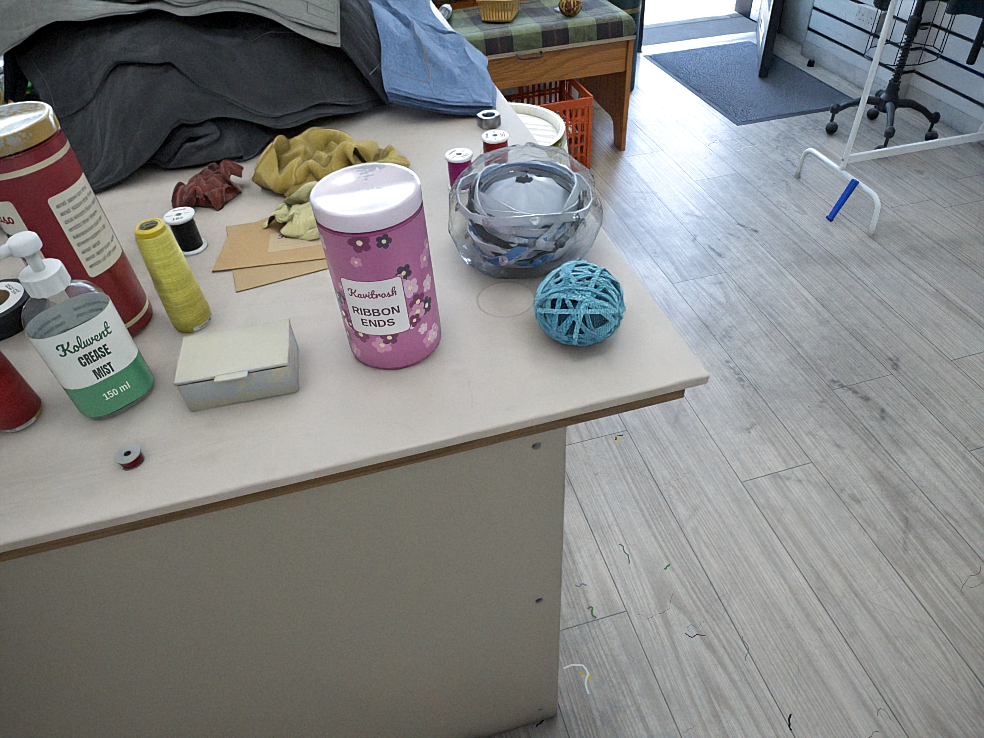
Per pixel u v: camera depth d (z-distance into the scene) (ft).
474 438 1.780
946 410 5.257
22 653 2.051
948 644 3.914
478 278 2.260
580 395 1.837
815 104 9.606
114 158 2.878
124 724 2.526
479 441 1.866
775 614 4.124
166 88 2.846
